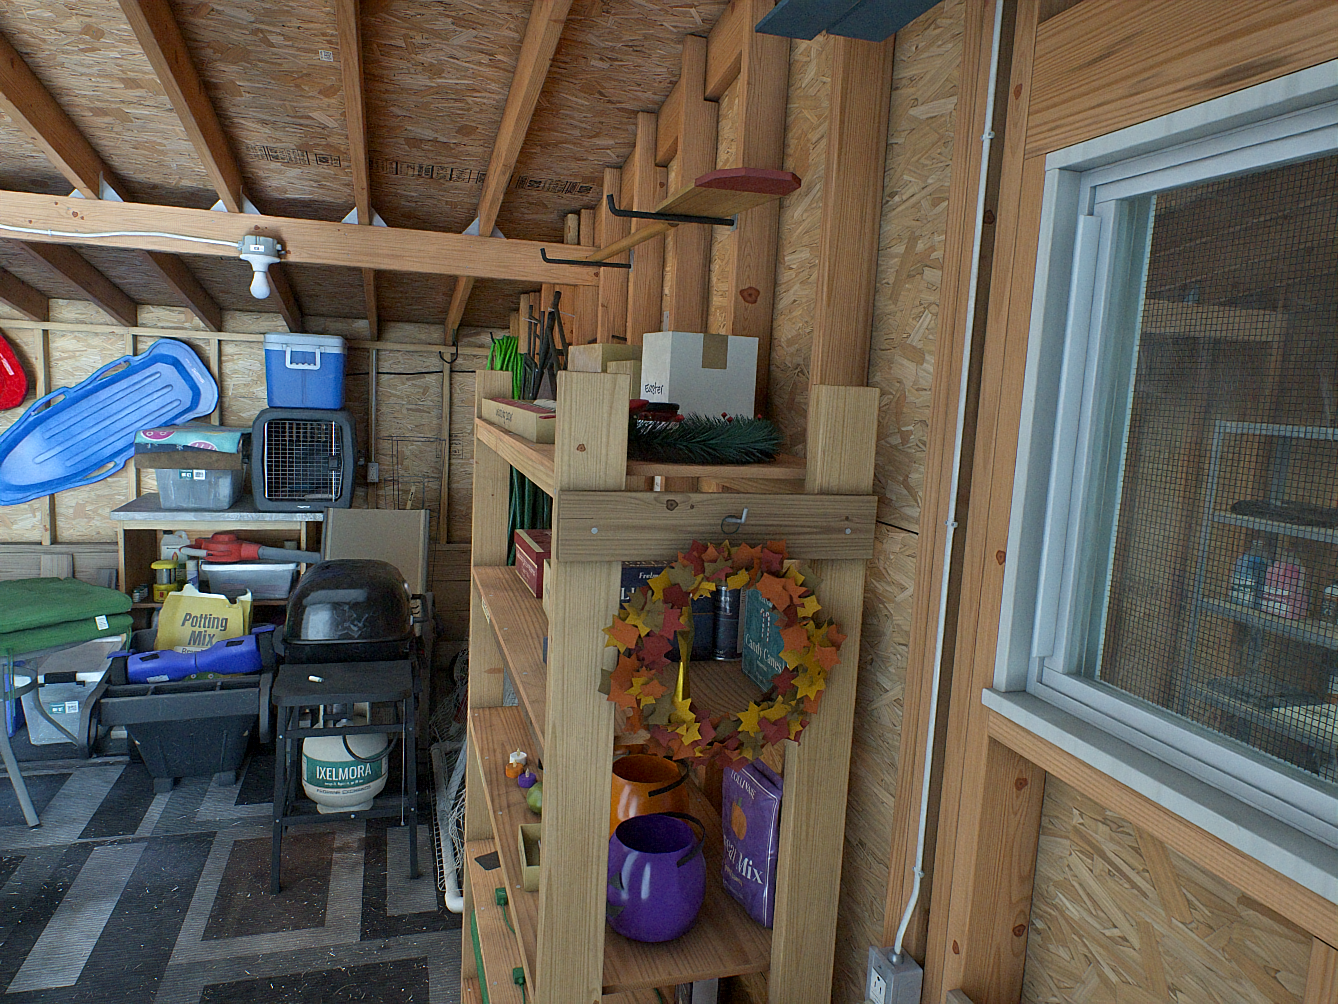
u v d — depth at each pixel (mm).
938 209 1283
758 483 1569
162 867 3178
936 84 1291
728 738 1220
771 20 1130
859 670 1483
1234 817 723
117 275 4233
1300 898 672
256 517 4327
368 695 2753
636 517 1159
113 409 4720
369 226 3079
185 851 3289
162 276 3731
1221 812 730
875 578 1437
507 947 1968
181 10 2034
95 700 3218
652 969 1348
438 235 3147
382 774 3466
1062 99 922
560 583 1162
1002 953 1077
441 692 5063
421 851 3372
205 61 2259
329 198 3212
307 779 3379
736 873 1509
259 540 4965
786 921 1333
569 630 1174
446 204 3268
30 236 2804
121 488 4874
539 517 2543
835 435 1245
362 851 3352
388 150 2795
